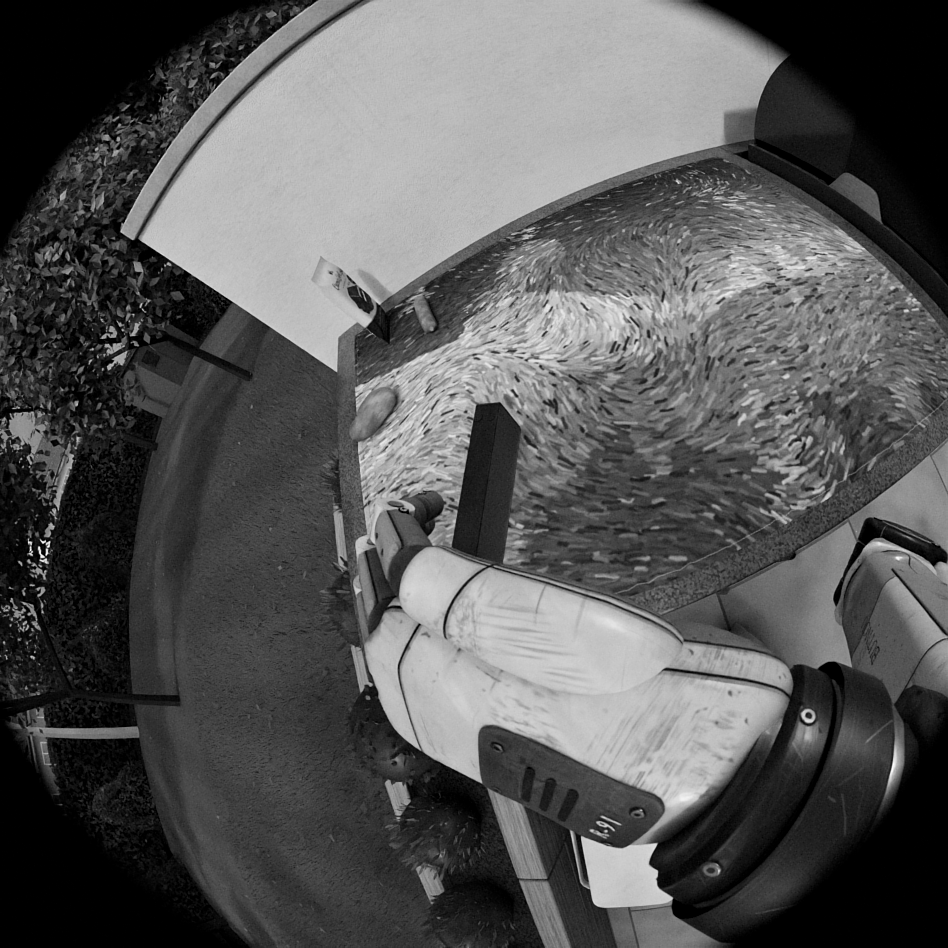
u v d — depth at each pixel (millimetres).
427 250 509
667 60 186
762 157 256
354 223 422
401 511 101
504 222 487
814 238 217
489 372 390
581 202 421
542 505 315
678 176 346
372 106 254
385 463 432
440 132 316
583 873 595
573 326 356
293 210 363
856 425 177
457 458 378
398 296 559
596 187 420
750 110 229
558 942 331
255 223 354
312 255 448
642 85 241
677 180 344
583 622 54
